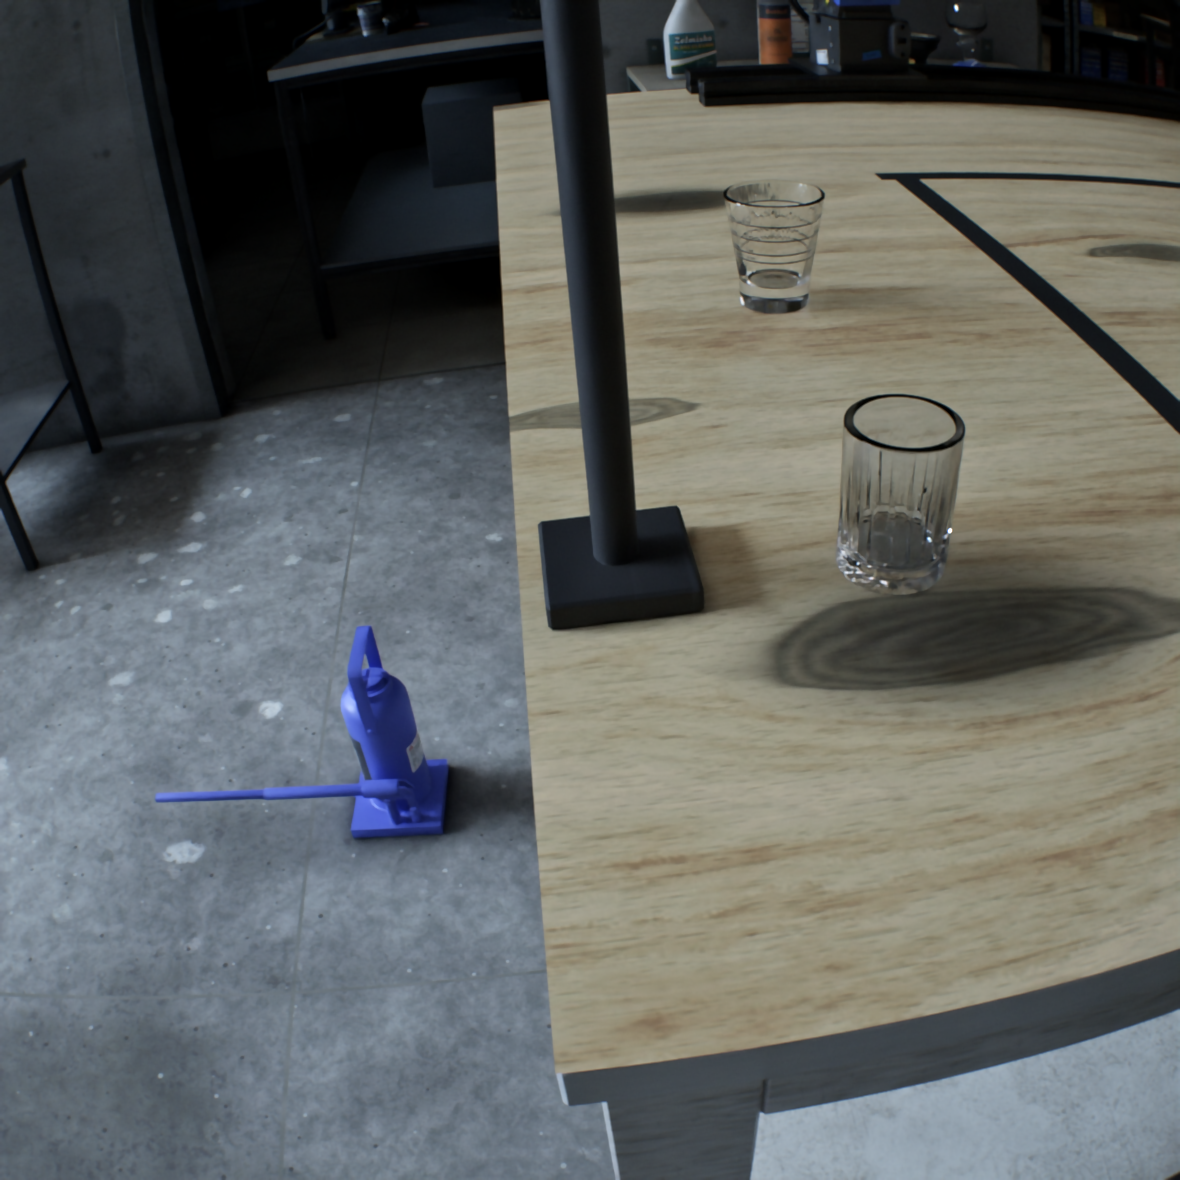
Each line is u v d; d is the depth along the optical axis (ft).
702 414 1.714
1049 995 0.855
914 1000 0.854
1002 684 1.156
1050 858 0.956
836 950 0.906
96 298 7.572
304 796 4.559
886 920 0.925
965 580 1.313
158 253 7.428
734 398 1.752
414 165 11.666
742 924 0.939
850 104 3.662
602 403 1.189
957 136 3.225
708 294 2.134
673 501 1.512
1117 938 0.870
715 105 3.689
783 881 0.974
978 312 1.993
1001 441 1.584
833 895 0.955
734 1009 0.869
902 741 1.103
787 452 1.598
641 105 3.785
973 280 2.134
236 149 16.044
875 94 3.688
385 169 11.670
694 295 2.135
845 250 2.310
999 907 0.920
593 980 0.905
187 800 4.580
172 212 7.324
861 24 3.547
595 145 1.007
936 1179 2.517
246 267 11.523
